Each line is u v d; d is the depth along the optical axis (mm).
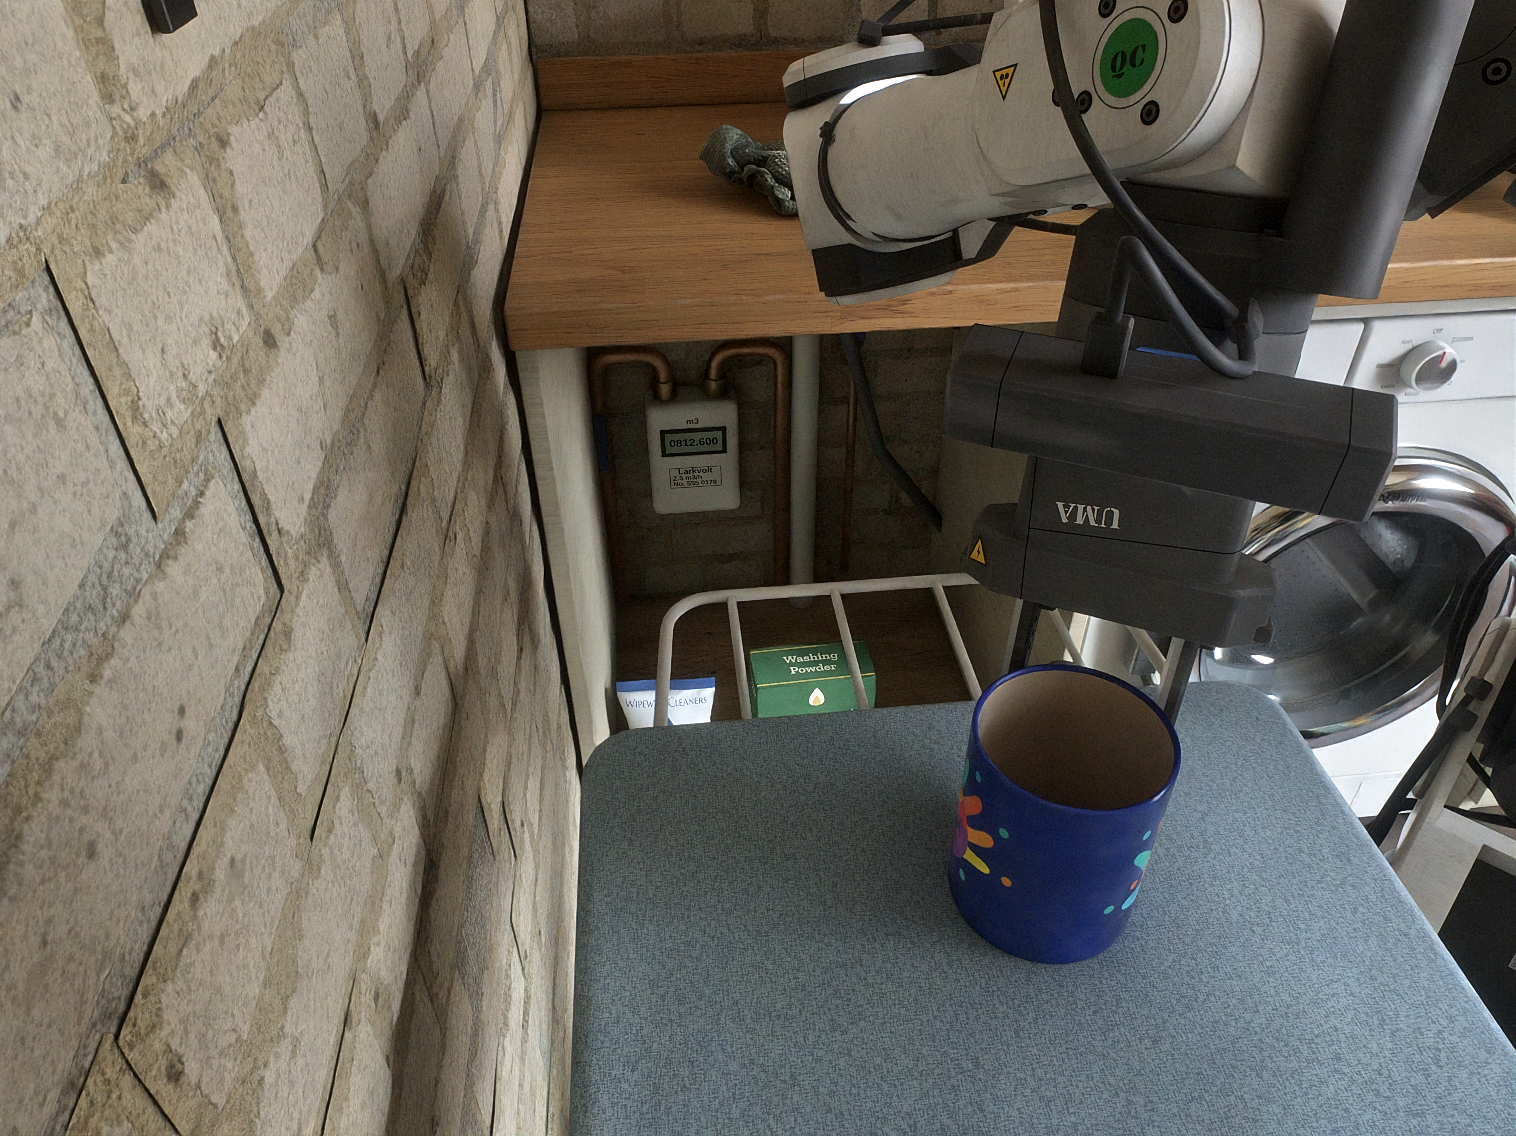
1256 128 341
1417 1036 431
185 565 309
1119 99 350
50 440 247
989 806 424
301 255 431
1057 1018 439
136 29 296
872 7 1369
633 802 529
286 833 365
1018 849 421
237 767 334
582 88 1367
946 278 599
